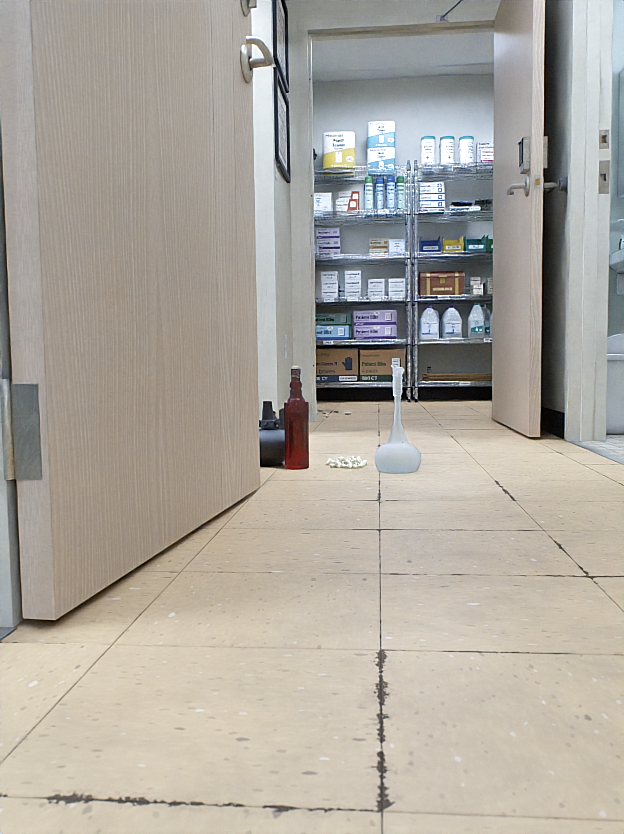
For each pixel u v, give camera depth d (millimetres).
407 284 5854
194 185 1409
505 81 3526
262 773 593
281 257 3637
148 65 1196
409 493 1840
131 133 1133
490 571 1151
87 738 652
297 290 4069
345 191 6043
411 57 5767
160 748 634
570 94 2899
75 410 966
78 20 973
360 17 3917
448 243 5809
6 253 919
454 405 5434
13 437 909
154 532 1222
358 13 3928
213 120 1521
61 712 702
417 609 980
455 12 3874
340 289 6196
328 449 2793
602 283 2919
